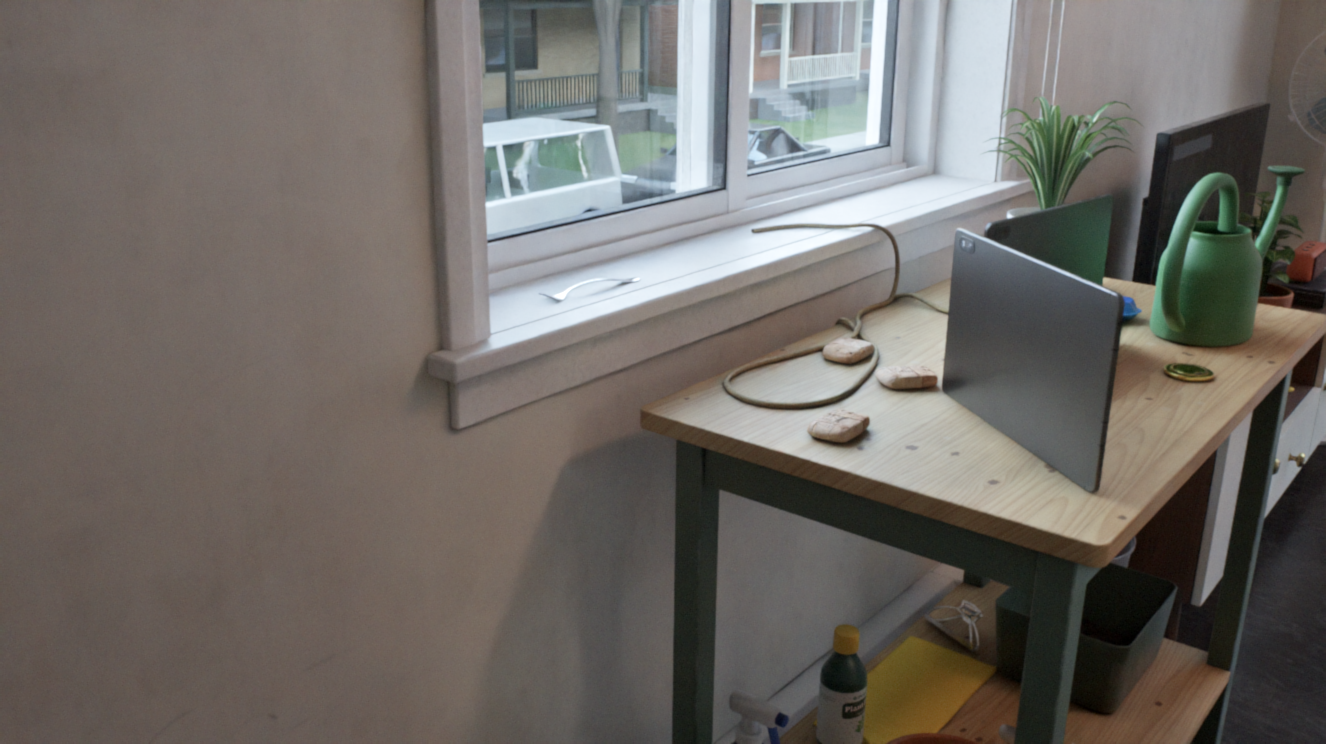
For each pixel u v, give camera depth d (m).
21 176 0.790
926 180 2.041
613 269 1.419
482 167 1.103
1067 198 2.334
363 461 1.075
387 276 1.053
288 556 1.031
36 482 0.842
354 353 1.042
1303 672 2.226
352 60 0.977
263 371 0.972
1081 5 2.186
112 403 0.875
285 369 0.989
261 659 1.031
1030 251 1.353
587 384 1.300
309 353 1.004
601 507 1.366
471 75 1.068
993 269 1.194
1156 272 2.177
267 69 0.917
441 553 1.178
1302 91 3.395
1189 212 1.432
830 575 1.862
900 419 1.238
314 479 1.036
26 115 0.784
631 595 1.449
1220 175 1.460
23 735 0.872
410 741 1.199
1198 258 1.465
